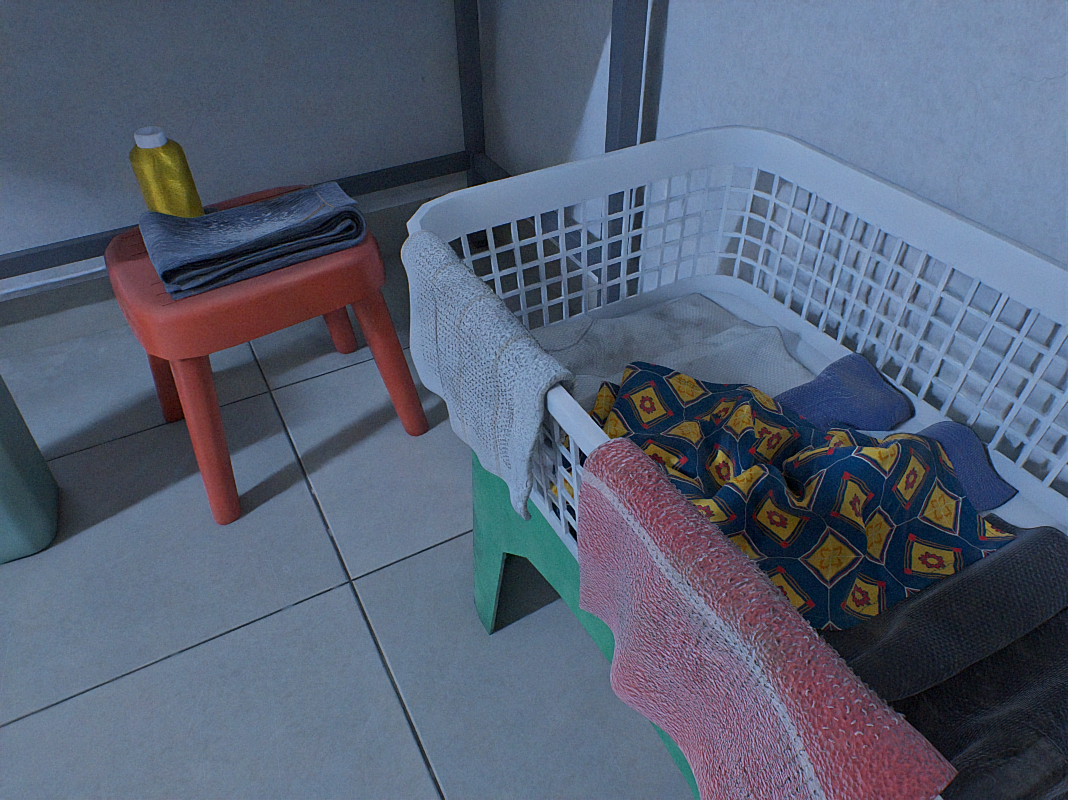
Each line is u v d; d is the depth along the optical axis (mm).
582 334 689
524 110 1251
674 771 724
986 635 461
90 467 1042
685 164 705
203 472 915
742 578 320
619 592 421
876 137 671
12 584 898
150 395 1156
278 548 932
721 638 330
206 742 752
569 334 689
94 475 1030
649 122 958
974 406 594
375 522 961
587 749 741
